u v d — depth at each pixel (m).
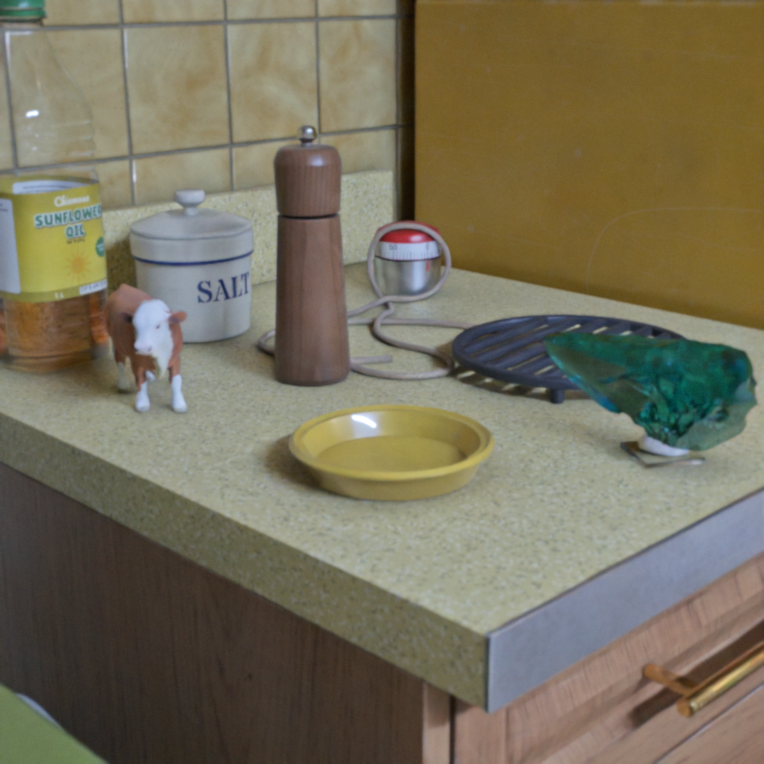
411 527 0.661
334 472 0.685
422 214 1.300
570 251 1.173
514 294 1.151
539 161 1.175
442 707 0.603
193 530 0.705
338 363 0.893
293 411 0.842
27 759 0.529
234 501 0.696
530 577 0.605
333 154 0.855
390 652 0.602
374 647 0.610
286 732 0.683
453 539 0.646
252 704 0.701
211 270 0.985
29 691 0.914
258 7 1.152
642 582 0.631
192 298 0.988
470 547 0.637
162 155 1.116
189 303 0.989
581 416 0.827
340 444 0.766
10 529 0.876
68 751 0.534
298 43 1.194
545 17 1.134
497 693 0.562
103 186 1.079
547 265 1.196
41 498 0.831
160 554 0.737
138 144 1.095
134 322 0.790
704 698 0.702
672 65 1.053
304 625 0.648
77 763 0.526
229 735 0.726
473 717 0.623
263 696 0.691
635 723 0.743
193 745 0.759
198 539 0.703
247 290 1.020
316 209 0.856
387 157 1.310
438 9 1.222
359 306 1.113
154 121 1.101
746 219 1.035
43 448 0.813
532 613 0.569
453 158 1.252
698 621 0.775
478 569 0.613
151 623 0.763
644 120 1.084
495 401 0.858
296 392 0.881
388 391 0.881
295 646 0.658
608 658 0.716
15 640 0.912
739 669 0.728
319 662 0.646
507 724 0.660
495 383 0.897
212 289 0.990
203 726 0.745
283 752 0.689
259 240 1.184
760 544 0.715
